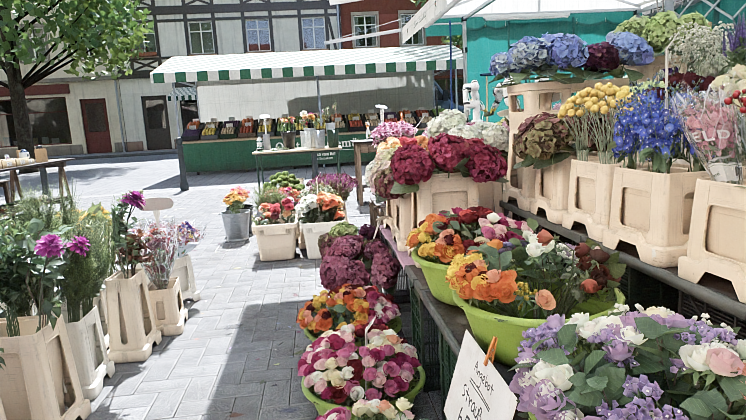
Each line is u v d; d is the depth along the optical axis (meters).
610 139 2.013
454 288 1.438
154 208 3.221
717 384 0.902
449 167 2.205
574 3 7.488
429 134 2.974
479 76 7.466
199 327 2.967
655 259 1.515
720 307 1.264
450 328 1.673
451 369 1.710
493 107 6.015
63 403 2.040
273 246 4.265
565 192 2.137
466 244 1.730
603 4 7.532
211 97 14.372
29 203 2.206
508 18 7.238
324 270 2.685
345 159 12.497
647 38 2.415
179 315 2.934
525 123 2.228
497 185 2.841
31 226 1.808
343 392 1.718
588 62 2.356
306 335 2.366
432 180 2.314
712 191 1.310
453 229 1.875
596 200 1.860
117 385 2.342
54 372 1.977
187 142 12.072
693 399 0.724
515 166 2.315
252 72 11.106
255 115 14.568
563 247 1.466
